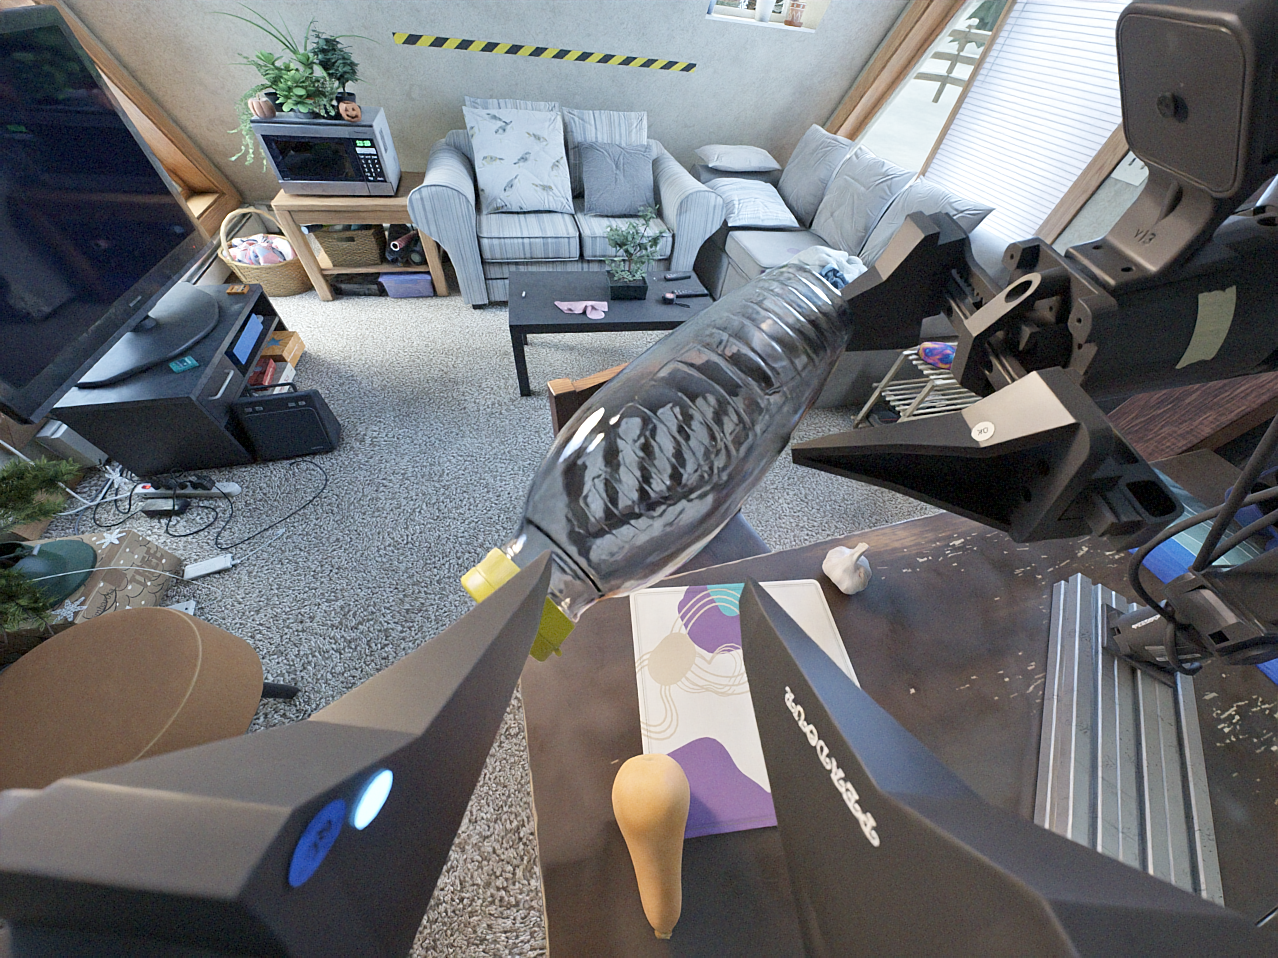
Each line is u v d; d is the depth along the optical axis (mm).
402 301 2496
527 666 441
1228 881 378
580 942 319
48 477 973
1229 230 126
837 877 66
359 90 2241
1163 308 128
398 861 58
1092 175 1633
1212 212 112
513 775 1097
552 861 347
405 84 2250
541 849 351
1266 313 121
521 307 1834
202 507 1506
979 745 433
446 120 2483
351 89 2229
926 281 190
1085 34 1626
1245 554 637
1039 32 1758
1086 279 132
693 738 411
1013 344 157
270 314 1936
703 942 325
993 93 1956
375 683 64
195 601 1297
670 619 485
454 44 2104
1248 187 100
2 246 1114
